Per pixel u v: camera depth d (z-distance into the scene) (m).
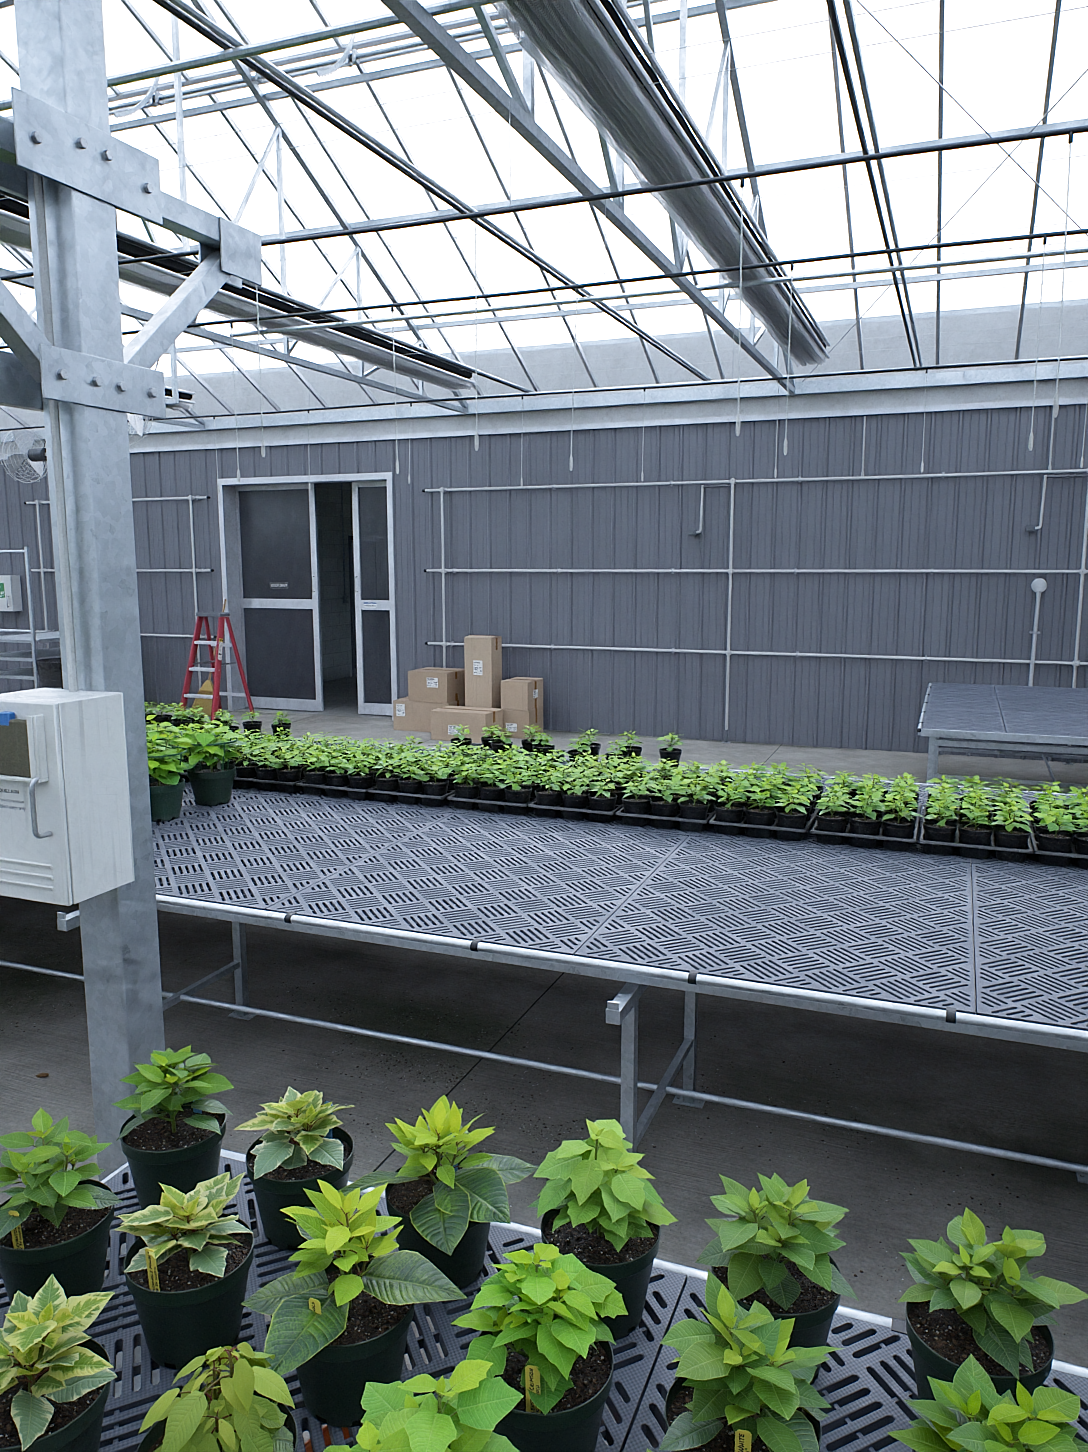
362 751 4.796
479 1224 1.483
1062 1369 1.353
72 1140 1.469
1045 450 9.012
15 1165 1.443
